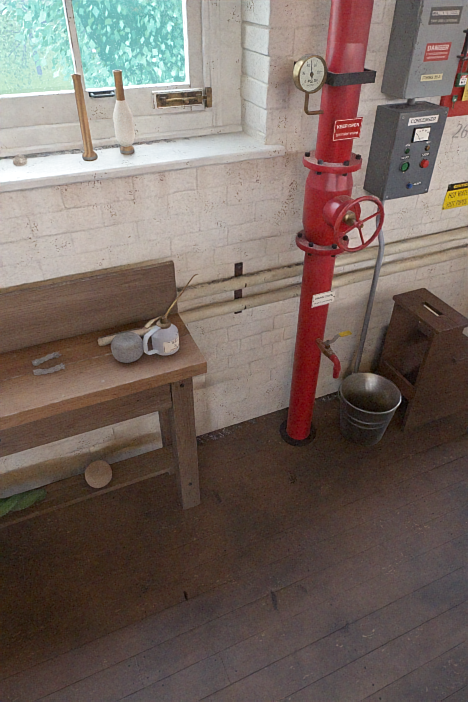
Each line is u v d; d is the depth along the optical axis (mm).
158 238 1673
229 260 1844
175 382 1597
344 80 1373
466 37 1582
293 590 1779
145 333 1634
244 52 1612
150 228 1640
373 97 1699
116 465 1963
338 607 1734
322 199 1584
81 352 1573
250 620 1697
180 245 1723
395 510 2043
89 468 1871
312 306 1836
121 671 1571
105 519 1996
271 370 2296
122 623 1685
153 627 1676
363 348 2486
